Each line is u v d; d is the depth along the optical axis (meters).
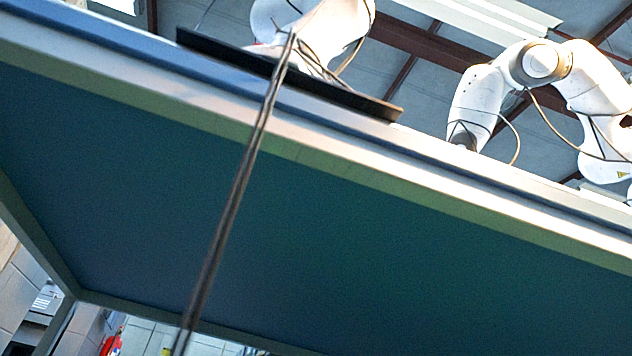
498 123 4.985
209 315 1.351
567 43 0.873
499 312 0.828
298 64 0.468
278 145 0.447
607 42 3.864
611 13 3.654
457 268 0.699
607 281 0.634
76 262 1.132
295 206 0.630
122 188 0.695
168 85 0.423
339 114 0.464
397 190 0.474
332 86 0.473
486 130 0.903
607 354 0.910
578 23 3.761
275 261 0.836
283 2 0.742
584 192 3.369
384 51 4.418
